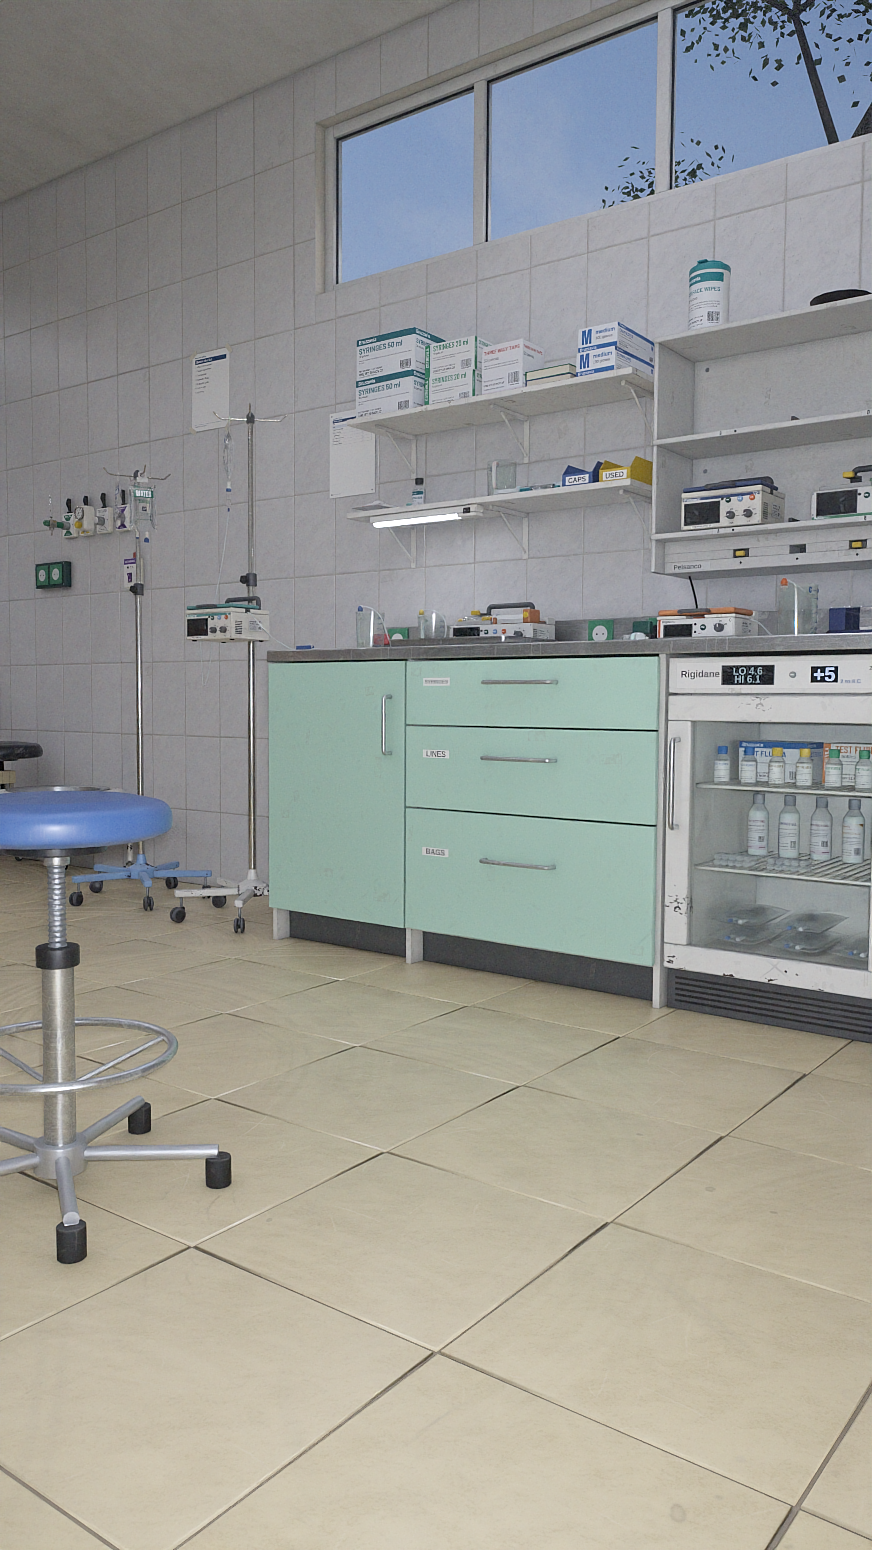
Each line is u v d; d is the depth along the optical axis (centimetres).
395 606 398.0
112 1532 103.6
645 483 326.3
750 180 316.0
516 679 299.1
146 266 467.0
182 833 470.4
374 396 371.5
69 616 508.7
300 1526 104.5
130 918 393.1
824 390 303.8
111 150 473.2
